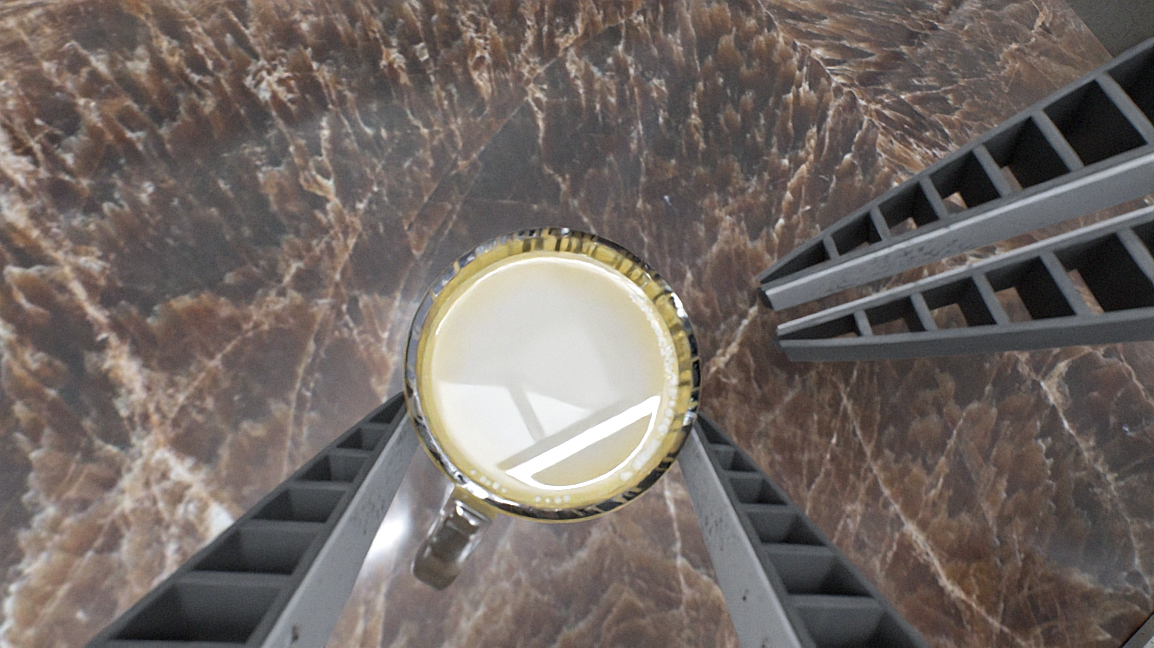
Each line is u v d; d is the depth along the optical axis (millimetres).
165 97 225
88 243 200
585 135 264
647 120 276
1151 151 86
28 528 168
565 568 197
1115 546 250
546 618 190
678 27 303
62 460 176
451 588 187
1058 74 365
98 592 167
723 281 253
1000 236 107
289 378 199
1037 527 245
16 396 179
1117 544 251
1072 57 375
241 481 185
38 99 214
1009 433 258
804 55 317
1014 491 248
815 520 223
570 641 190
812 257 120
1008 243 301
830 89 312
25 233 196
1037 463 256
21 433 176
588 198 253
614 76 281
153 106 223
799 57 316
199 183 216
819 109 305
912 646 73
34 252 195
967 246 109
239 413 192
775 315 253
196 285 203
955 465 246
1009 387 268
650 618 198
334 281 214
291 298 209
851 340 104
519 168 250
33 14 225
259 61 240
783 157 287
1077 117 102
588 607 194
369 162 235
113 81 223
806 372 246
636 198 258
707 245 258
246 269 209
